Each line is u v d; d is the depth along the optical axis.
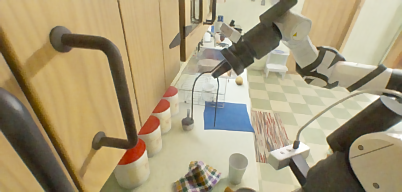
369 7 3.194
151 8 0.251
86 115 0.154
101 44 0.117
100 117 0.172
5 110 0.063
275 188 1.688
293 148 0.352
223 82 1.482
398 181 0.170
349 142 0.250
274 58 3.879
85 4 0.139
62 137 0.133
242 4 3.433
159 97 0.324
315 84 0.661
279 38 0.494
